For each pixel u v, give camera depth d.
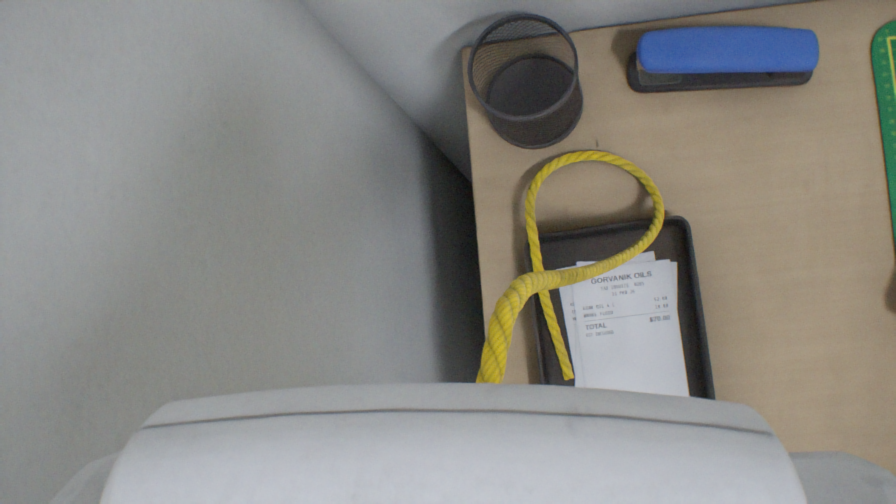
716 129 0.646
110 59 0.340
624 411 0.072
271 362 0.474
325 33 0.637
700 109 0.650
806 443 0.605
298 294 0.527
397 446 0.068
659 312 0.634
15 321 0.268
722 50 0.595
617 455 0.066
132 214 0.346
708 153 0.645
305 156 0.566
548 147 0.673
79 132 0.314
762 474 0.065
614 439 0.068
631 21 0.672
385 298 0.732
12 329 0.266
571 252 0.656
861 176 0.618
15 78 0.278
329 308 0.583
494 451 0.067
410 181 0.877
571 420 0.070
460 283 1.109
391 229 0.777
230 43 0.462
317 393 0.077
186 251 0.390
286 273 0.511
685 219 0.610
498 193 0.677
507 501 0.065
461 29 0.665
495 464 0.066
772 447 0.068
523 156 0.677
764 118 0.639
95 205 0.320
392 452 0.067
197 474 0.068
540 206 0.669
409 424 0.070
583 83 0.673
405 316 0.796
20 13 0.283
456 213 1.134
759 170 0.635
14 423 0.261
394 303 0.760
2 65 0.272
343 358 0.602
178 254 0.382
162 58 0.384
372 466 0.067
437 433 0.069
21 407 0.266
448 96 0.841
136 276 0.345
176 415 0.076
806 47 0.595
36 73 0.290
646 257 0.642
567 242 0.656
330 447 0.068
